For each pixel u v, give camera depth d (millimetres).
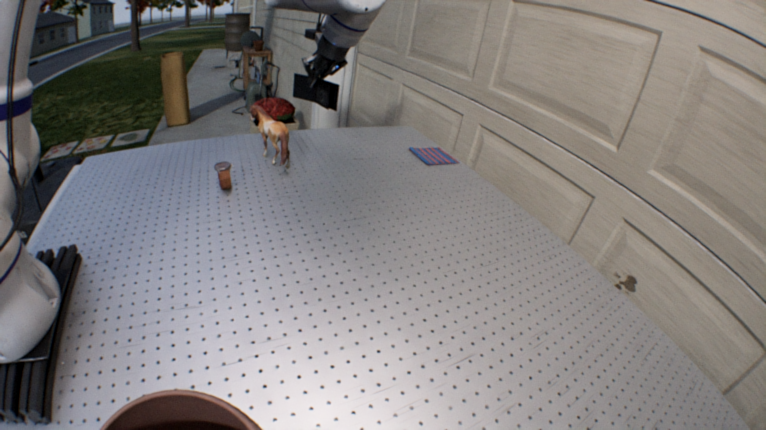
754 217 375
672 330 561
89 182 661
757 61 296
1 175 226
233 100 3974
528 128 903
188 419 230
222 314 453
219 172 692
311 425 344
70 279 397
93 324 365
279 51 3267
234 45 5725
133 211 605
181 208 647
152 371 344
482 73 1022
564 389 427
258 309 476
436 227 747
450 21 1102
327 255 613
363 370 424
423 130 1409
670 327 567
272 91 3973
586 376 449
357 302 527
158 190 688
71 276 403
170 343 387
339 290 542
